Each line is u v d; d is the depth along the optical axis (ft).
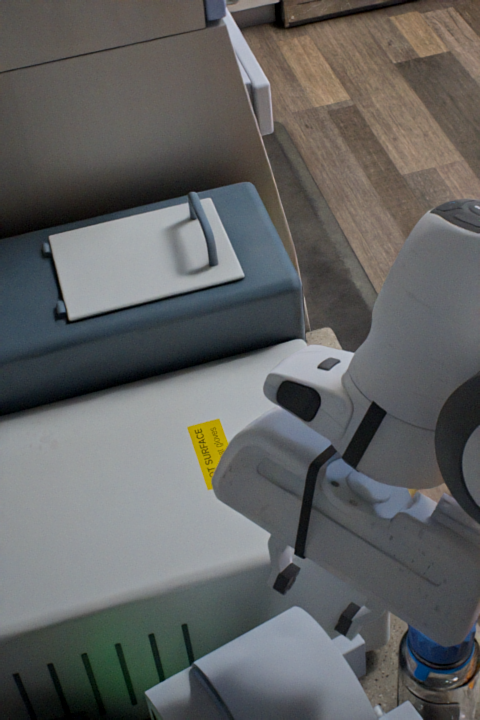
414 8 12.299
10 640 3.006
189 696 2.836
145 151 3.917
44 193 3.914
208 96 3.846
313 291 9.150
